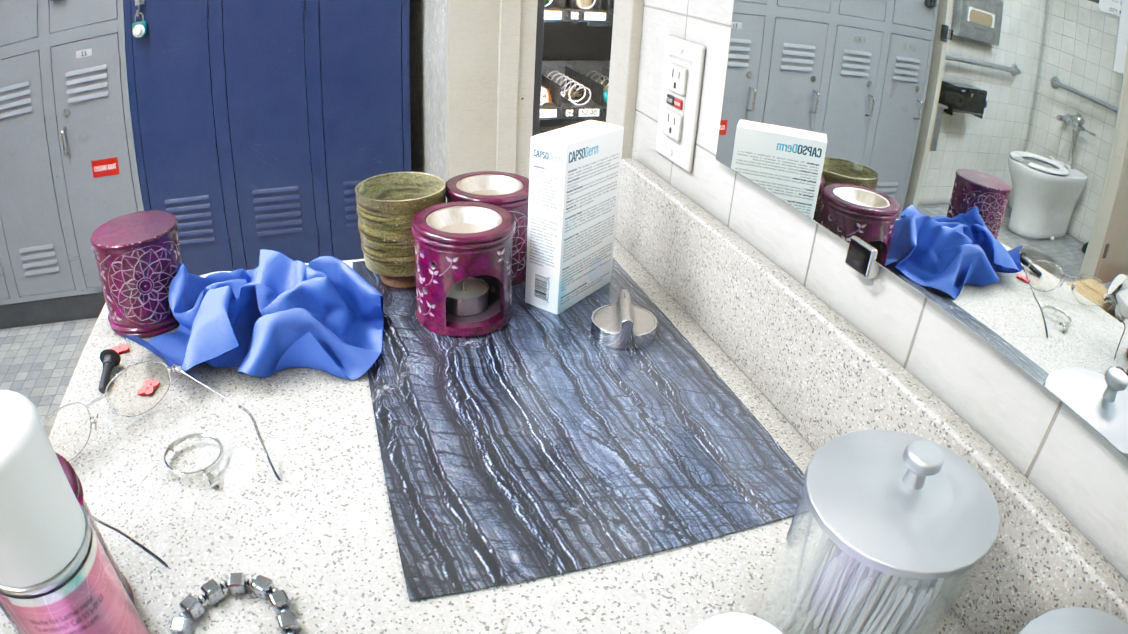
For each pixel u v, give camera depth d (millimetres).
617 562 371
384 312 599
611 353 558
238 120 2062
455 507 400
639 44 695
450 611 335
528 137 1861
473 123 1798
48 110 1810
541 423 475
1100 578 230
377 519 389
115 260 504
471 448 448
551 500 410
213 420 456
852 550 242
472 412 482
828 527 252
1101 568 235
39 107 1791
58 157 1893
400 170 2312
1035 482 296
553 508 404
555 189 561
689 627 331
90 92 1843
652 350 565
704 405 501
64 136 1871
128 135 1955
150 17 1810
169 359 508
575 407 493
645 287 669
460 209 586
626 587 355
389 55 2121
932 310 368
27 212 1926
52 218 1973
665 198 642
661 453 452
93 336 537
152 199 2079
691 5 587
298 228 2293
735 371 546
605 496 415
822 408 448
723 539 387
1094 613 193
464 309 578
